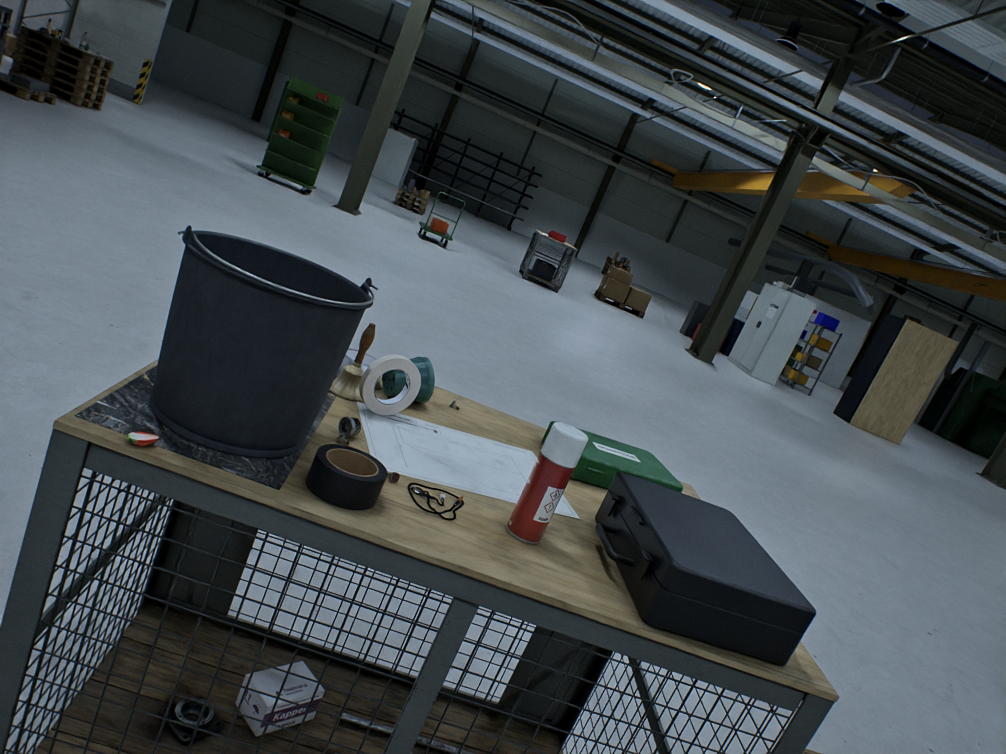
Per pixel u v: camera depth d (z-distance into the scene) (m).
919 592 5.573
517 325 9.472
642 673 1.813
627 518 1.307
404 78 13.532
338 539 1.052
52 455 0.991
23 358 3.222
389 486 1.213
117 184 7.506
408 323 7.009
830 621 4.255
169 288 5.009
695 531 1.279
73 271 4.535
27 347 3.335
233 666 1.870
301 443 1.197
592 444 1.719
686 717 2.739
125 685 1.675
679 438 7.167
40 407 2.904
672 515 1.309
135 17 16.169
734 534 1.353
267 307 1.014
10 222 4.920
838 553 5.667
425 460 1.376
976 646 4.913
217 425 1.067
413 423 1.536
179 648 1.850
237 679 1.835
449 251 14.349
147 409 1.113
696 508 1.407
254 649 1.958
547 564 1.183
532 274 15.448
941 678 4.122
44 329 3.587
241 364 1.038
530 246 15.920
